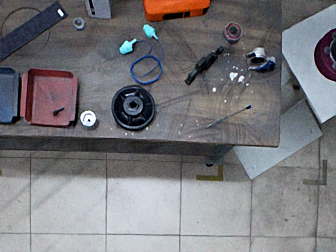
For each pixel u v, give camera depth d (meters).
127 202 1.809
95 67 0.925
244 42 0.969
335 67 1.079
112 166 1.784
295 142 1.878
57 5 0.893
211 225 1.874
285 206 1.916
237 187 1.874
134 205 1.815
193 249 1.872
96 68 0.926
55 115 0.919
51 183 1.753
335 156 1.929
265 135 0.999
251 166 1.859
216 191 1.862
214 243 1.884
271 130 1.000
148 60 0.941
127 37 0.929
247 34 0.968
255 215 1.899
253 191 1.887
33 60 0.903
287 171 1.901
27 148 1.444
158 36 0.939
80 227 1.790
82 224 1.790
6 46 0.886
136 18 0.927
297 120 1.870
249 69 0.977
